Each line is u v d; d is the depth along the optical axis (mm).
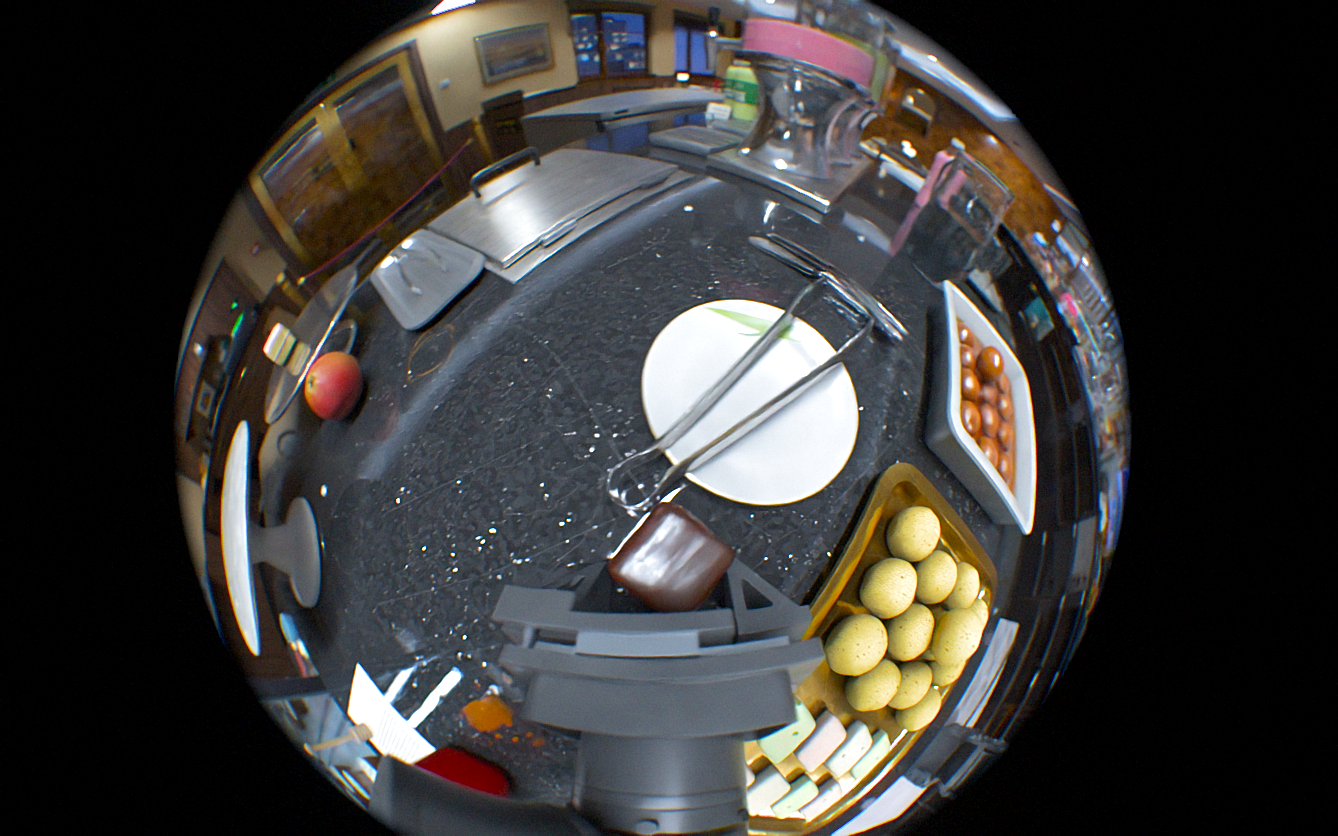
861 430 183
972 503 155
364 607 133
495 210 280
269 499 155
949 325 165
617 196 284
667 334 196
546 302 228
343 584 138
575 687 65
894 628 113
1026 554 611
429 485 173
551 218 258
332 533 154
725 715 53
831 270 221
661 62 1734
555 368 204
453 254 255
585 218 272
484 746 100
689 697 60
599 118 647
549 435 186
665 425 174
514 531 164
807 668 64
